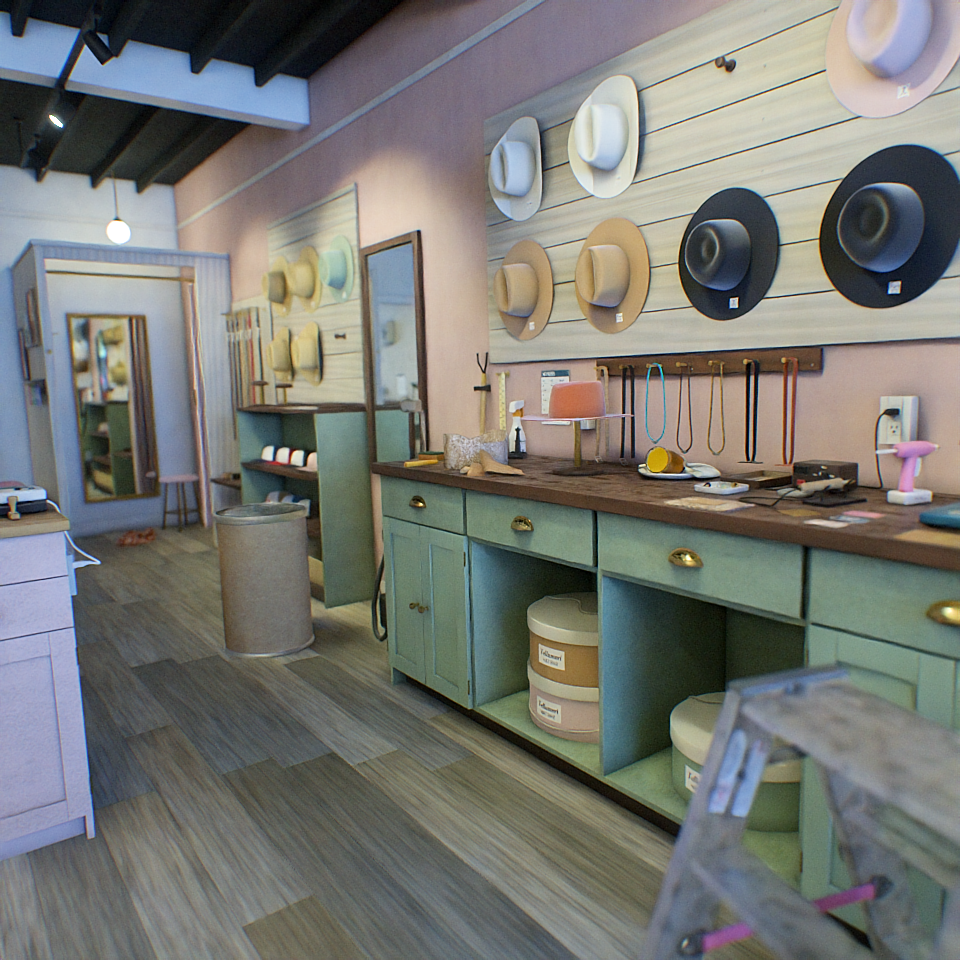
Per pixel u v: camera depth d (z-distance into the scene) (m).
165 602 4.442
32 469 6.265
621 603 2.142
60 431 5.214
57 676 2.015
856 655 1.508
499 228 3.150
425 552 2.783
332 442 4.151
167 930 1.750
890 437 1.946
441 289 3.568
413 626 2.924
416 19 3.510
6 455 6.148
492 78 3.122
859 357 2.035
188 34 3.848
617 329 2.682
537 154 2.897
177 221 6.735
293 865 1.974
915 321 1.893
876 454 1.891
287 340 4.992
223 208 5.778
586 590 2.922
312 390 4.778
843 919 1.588
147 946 1.702
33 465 6.229
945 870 1.071
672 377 2.540
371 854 2.011
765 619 2.330
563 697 2.374
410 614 2.934
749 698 1.122
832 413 2.110
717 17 2.247
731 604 1.755
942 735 0.997
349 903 1.824
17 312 6.052
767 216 2.174
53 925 1.778
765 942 0.962
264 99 4.318
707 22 2.276
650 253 2.535
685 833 1.134
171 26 3.758
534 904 1.802
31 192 6.089
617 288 2.597
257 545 3.421
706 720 2.096
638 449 2.692
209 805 2.269
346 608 4.221
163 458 6.868
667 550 1.867
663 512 1.832
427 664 2.853
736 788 1.133
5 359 6.085
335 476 4.180
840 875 1.592
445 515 2.650
